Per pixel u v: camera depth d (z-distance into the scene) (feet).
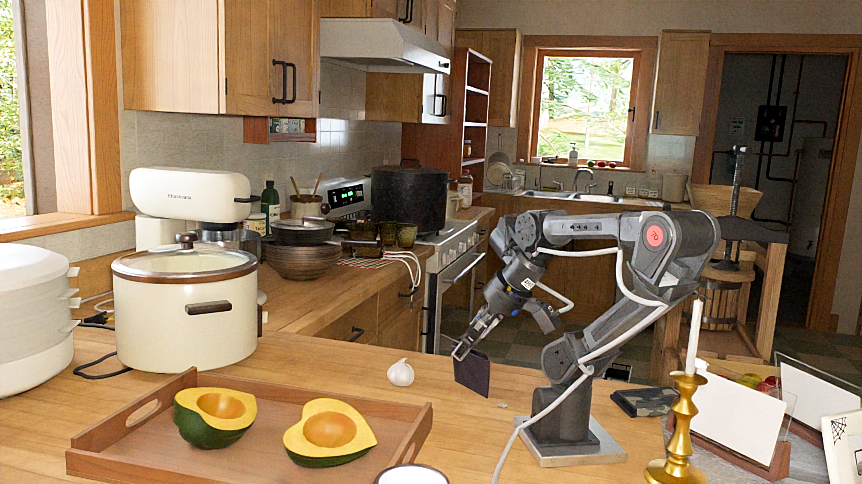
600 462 3.168
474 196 14.628
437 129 13.054
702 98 14.848
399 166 9.020
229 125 7.371
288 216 8.835
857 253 15.440
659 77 15.028
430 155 13.183
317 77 7.108
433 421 3.549
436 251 8.687
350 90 10.566
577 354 3.069
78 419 3.378
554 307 15.886
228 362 4.054
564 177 17.034
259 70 6.004
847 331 15.775
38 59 5.515
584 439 3.272
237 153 7.581
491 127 17.356
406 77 10.978
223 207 5.078
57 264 3.774
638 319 2.811
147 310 3.824
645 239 2.653
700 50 14.703
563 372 3.153
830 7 14.781
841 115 15.188
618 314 2.890
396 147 13.059
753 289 19.948
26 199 5.757
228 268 3.989
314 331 5.230
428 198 8.843
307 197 8.953
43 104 5.577
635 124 16.302
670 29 14.809
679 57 14.863
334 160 10.223
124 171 5.861
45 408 3.483
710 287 10.570
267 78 6.145
